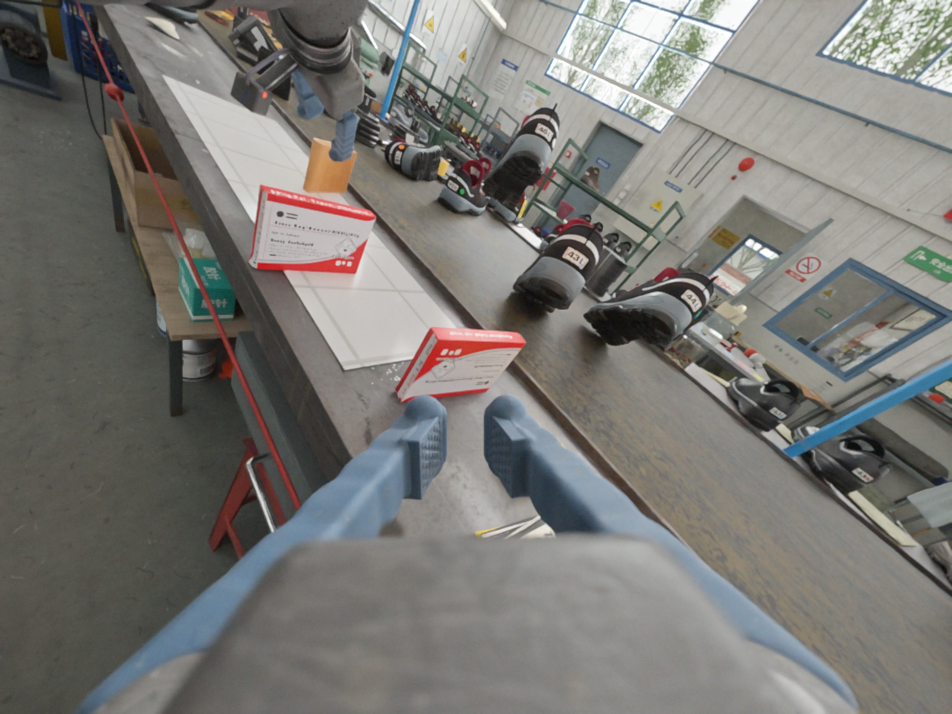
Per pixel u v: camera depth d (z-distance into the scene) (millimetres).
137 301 1073
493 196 856
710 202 4083
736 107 3851
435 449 140
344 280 422
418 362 291
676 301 550
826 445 955
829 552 576
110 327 967
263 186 309
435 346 275
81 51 1937
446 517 251
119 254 1174
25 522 620
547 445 118
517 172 675
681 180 4288
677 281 567
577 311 926
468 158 3021
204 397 955
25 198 1148
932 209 3072
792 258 3714
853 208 3382
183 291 742
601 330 784
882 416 3423
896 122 3147
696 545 390
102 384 849
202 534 733
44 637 542
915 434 3300
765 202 3800
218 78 812
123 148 840
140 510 711
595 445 419
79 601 585
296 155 683
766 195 3779
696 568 62
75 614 573
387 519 102
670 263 4471
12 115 1425
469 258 775
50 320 899
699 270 6779
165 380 935
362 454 110
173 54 768
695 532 409
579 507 83
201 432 883
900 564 725
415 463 119
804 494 746
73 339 893
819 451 956
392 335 387
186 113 555
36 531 619
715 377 1303
